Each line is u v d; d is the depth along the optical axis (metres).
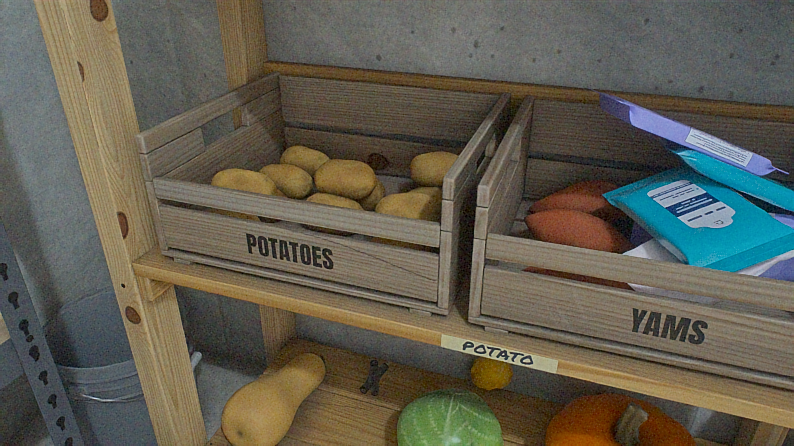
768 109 0.700
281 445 0.926
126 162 0.679
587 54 0.763
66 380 0.945
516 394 1.021
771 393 0.516
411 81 0.839
